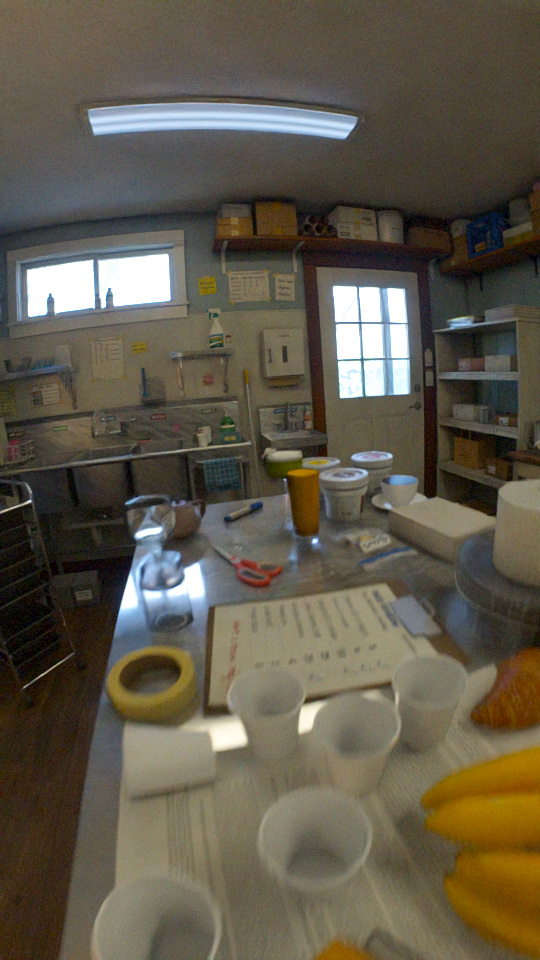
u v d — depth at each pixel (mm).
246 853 213
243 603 589
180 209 2303
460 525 702
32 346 2262
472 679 381
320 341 2759
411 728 295
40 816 814
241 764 302
